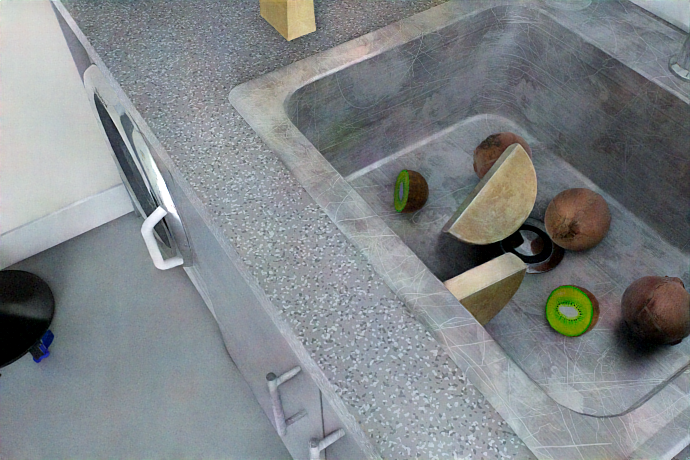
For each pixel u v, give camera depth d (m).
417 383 0.468
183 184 0.631
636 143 0.744
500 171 0.742
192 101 0.684
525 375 0.468
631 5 0.792
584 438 0.437
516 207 0.746
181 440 1.369
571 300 0.665
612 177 0.794
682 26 0.755
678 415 0.447
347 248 0.551
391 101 0.798
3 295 1.486
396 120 0.826
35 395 1.441
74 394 1.441
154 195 1.098
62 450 1.358
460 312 0.504
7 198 1.553
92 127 1.556
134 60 0.733
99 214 1.737
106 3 0.814
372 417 0.452
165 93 0.693
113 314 1.578
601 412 0.628
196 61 0.730
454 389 0.465
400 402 0.459
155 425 1.391
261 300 0.552
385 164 0.858
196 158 0.626
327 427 0.762
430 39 0.769
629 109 0.734
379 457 0.438
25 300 1.476
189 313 1.576
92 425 1.393
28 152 1.502
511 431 0.444
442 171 0.847
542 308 0.707
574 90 0.791
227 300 1.005
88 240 1.732
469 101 0.891
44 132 1.491
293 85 0.695
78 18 0.792
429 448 0.437
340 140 0.789
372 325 0.501
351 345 0.489
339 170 0.824
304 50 0.741
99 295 1.615
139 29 0.774
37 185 1.577
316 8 0.799
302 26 0.755
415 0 0.808
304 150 0.628
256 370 1.079
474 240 0.741
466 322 0.498
